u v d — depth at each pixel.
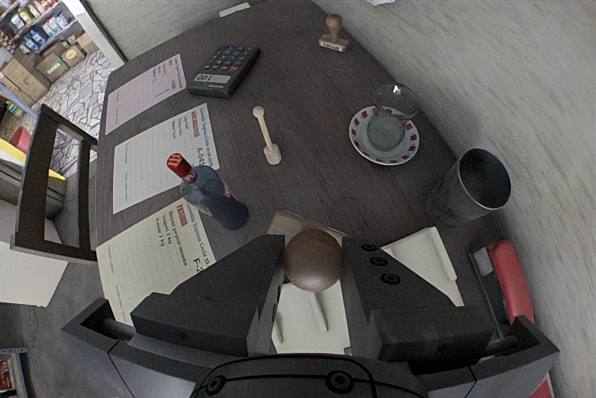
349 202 0.313
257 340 0.062
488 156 0.217
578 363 0.140
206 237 0.314
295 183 0.330
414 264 0.230
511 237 0.258
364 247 0.117
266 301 0.077
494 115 0.224
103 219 0.341
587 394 0.117
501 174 0.212
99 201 0.356
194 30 0.515
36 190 0.333
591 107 0.103
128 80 0.473
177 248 0.312
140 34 0.774
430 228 0.226
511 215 0.249
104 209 0.348
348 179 0.325
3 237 0.682
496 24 0.160
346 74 0.397
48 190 1.158
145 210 0.338
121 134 0.406
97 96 1.663
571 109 0.124
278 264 0.107
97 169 0.383
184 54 0.476
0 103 2.101
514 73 0.171
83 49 2.030
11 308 1.017
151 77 0.460
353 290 0.089
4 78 1.418
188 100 0.412
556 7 0.091
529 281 0.234
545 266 0.202
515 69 0.168
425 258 0.228
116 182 0.364
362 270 0.095
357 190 0.318
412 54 0.314
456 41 0.224
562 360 0.167
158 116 0.408
